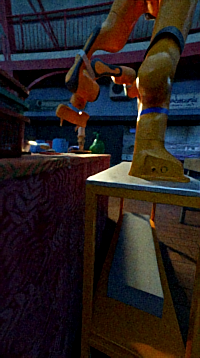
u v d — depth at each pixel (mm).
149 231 1070
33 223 270
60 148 894
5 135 263
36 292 302
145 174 494
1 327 226
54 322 398
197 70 4909
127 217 1293
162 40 422
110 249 993
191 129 7534
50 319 374
